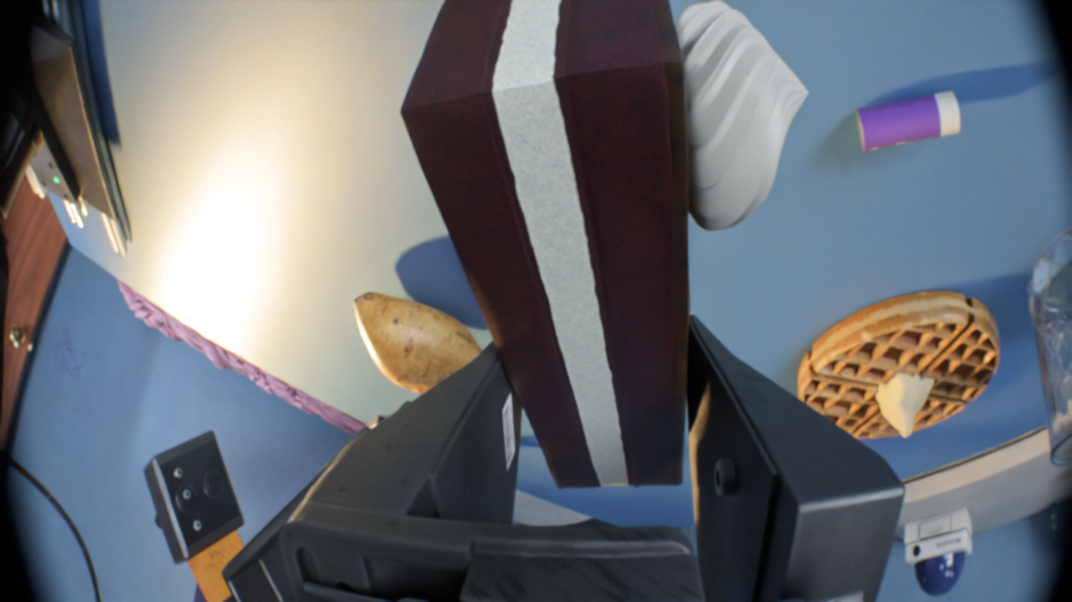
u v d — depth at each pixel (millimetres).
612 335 101
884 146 166
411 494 70
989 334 226
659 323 96
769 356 337
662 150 69
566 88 65
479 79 67
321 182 283
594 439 134
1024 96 128
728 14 80
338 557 63
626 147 70
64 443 1240
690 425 127
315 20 193
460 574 63
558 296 95
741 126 78
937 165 177
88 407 1346
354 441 84
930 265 226
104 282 1488
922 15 131
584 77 63
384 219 302
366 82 219
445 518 79
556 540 61
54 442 1208
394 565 65
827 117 182
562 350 107
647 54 62
